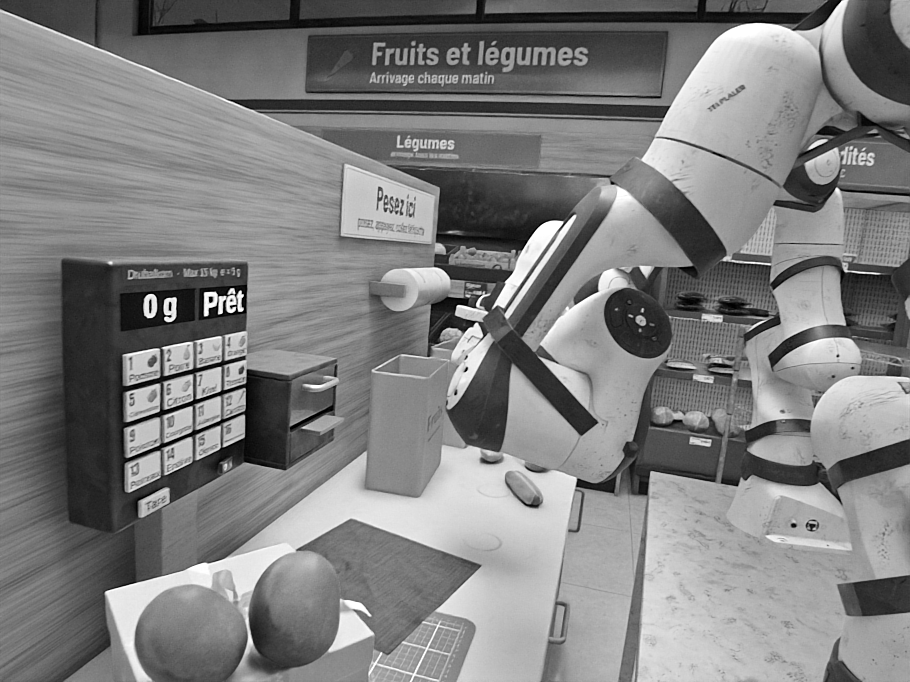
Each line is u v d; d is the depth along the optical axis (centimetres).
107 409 54.2
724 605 81.5
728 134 42.8
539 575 93.1
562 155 358.3
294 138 95.9
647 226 45.7
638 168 47.3
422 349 178.6
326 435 86.6
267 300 94.1
